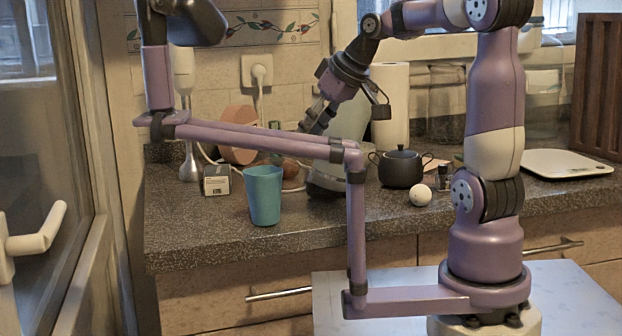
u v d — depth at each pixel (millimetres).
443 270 773
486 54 676
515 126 684
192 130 675
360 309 715
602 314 843
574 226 1247
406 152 1236
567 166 1289
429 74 1734
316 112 938
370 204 1148
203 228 1056
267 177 1017
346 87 912
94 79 1464
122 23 1440
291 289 1049
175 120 674
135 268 1594
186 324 1050
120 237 1576
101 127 1496
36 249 609
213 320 1063
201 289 1042
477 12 666
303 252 1082
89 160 1419
